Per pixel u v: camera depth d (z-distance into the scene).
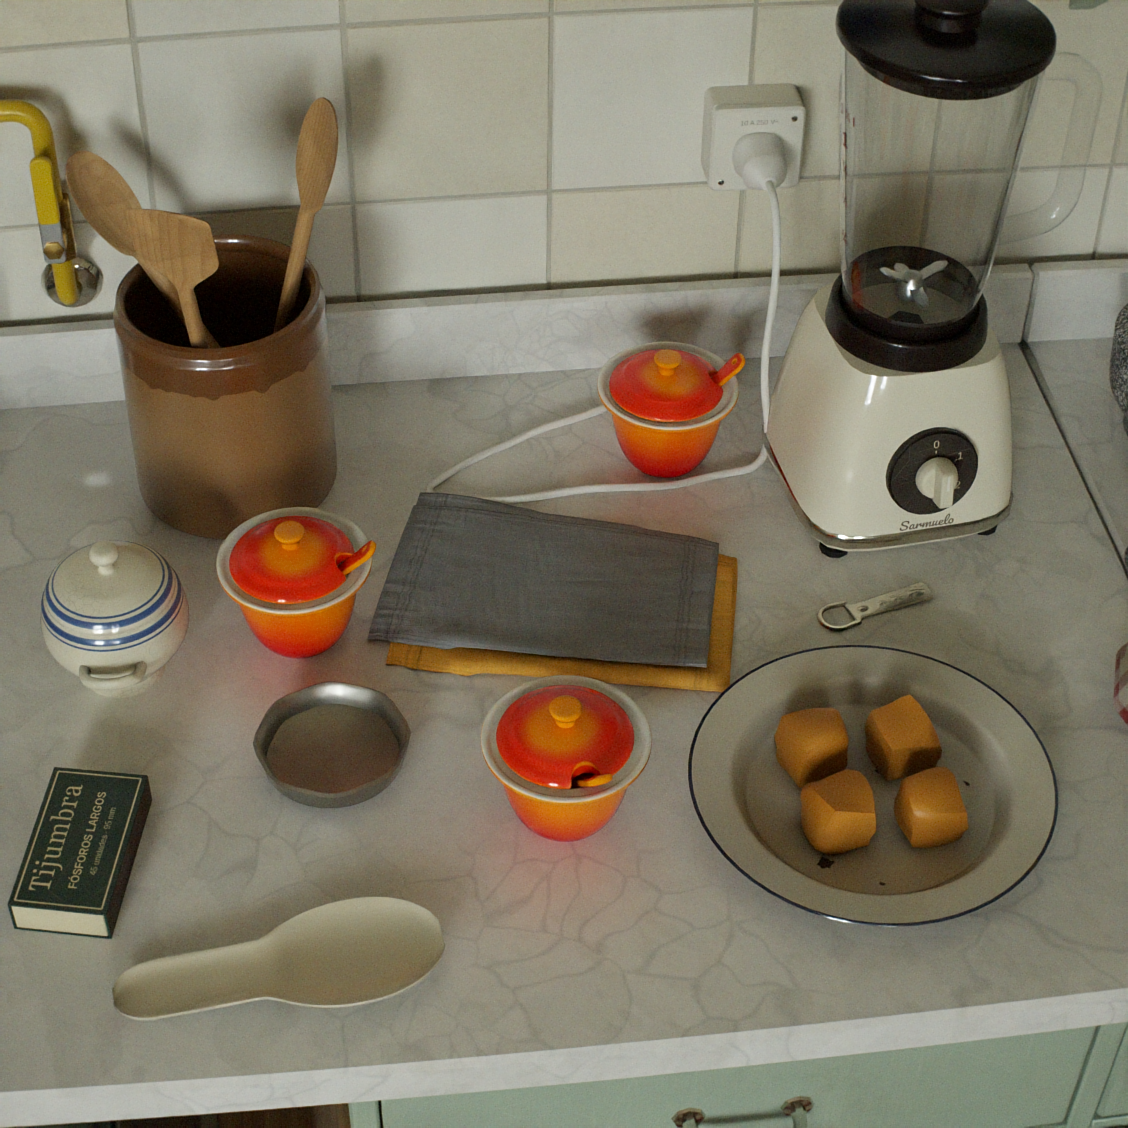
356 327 1.603
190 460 1.452
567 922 1.252
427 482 1.555
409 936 1.233
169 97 1.485
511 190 1.571
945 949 1.236
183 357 1.396
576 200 1.584
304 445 1.476
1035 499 1.544
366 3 1.454
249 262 1.509
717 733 1.341
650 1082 1.254
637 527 1.513
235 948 1.223
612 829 1.306
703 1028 1.194
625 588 1.458
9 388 1.603
